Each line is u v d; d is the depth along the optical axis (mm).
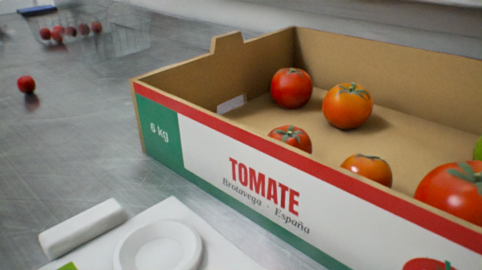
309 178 275
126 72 709
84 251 313
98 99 604
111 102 592
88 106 582
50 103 596
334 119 468
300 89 509
